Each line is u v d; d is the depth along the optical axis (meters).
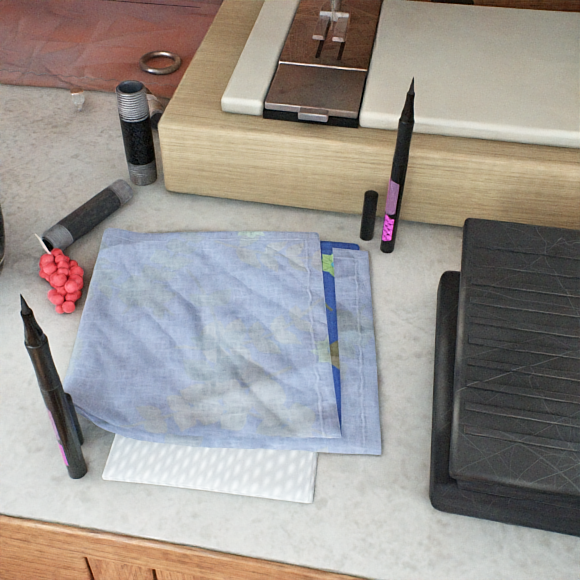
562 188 0.485
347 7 0.552
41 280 0.487
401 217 0.524
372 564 0.354
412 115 0.436
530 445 0.351
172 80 0.655
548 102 0.506
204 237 0.508
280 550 0.358
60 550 0.378
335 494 0.379
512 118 0.492
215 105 0.523
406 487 0.383
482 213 0.510
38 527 0.365
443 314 0.441
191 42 0.705
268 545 0.360
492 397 0.364
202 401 0.410
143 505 0.374
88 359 0.430
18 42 0.698
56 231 0.497
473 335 0.382
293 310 0.461
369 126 0.502
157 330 0.447
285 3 0.612
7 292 0.479
